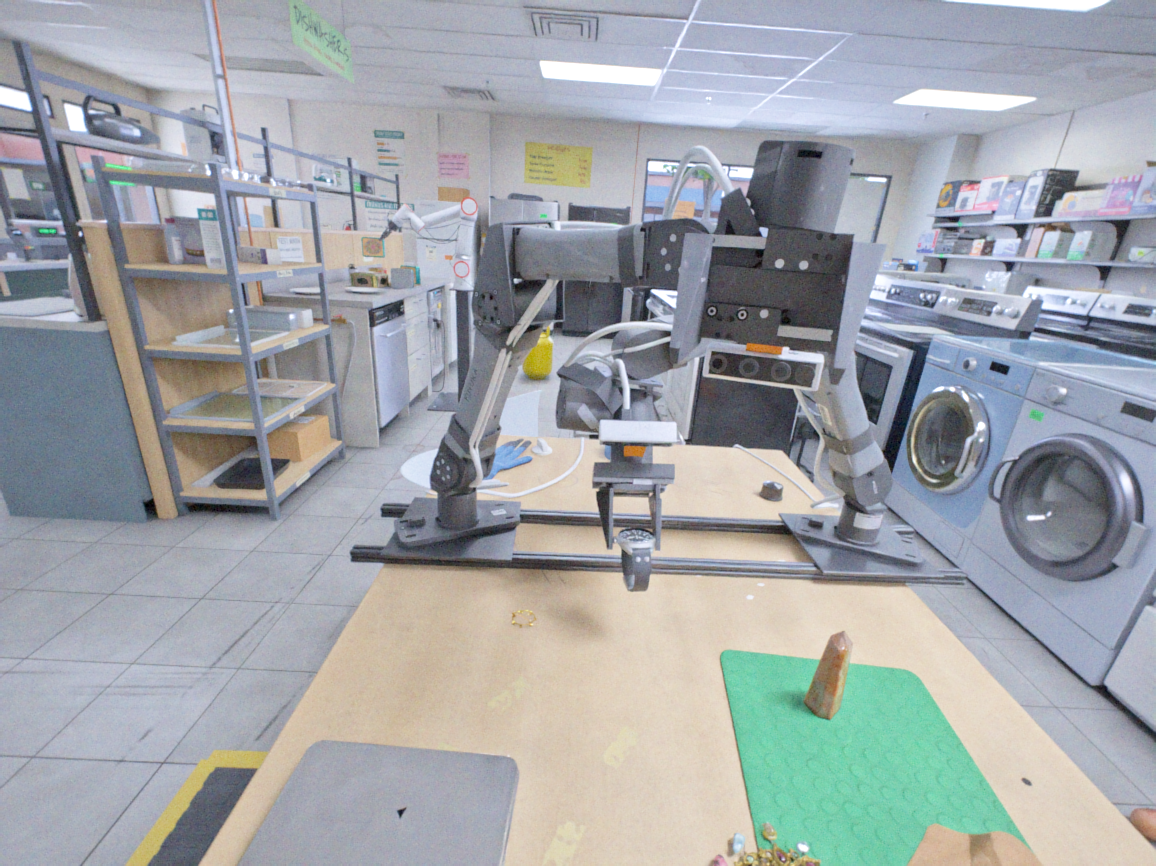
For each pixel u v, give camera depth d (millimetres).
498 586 764
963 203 6453
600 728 552
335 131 7516
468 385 715
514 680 604
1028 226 5990
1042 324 4303
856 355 3646
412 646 644
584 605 736
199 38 5077
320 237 2809
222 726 1506
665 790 494
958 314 3461
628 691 600
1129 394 1766
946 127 6534
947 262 7284
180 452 2542
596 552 863
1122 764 1574
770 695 603
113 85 6844
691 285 344
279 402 2707
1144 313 3992
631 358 665
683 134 7532
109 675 1646
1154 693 1649
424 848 410
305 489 2866
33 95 1852
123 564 2164
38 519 2433
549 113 7181
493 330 633
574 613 719
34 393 2231
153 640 1791
